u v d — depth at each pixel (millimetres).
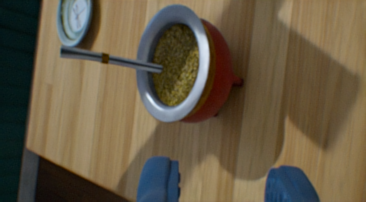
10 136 1927
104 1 527
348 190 303
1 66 1840
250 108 366
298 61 338
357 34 307
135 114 470
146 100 315
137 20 480
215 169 387
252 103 365
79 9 551
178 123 423
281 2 353
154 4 462
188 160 410
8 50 1864
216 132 389
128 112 478
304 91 332
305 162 327
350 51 310
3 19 1823
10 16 1854
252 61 368
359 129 301
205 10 410
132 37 484
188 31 306
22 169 2014
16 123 1951
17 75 1925
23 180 2024
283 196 99
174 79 312
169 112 297
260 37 364
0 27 1813
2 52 1837
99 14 532
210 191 389
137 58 326
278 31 353
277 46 352
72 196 1868
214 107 314
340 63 314
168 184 97
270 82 354
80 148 538
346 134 307
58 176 1959
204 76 278
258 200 353
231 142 377
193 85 301
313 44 330
